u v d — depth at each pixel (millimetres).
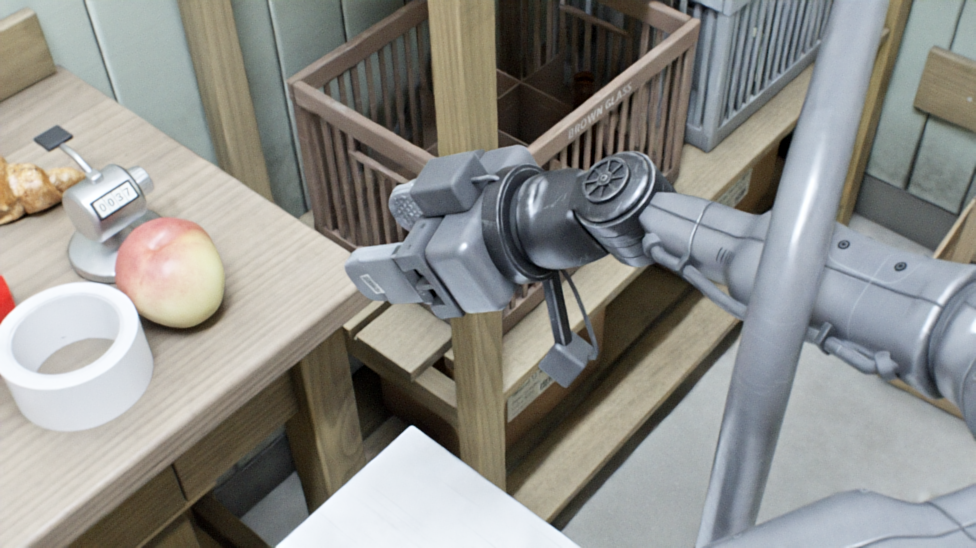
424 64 1483
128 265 843
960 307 457
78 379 791
